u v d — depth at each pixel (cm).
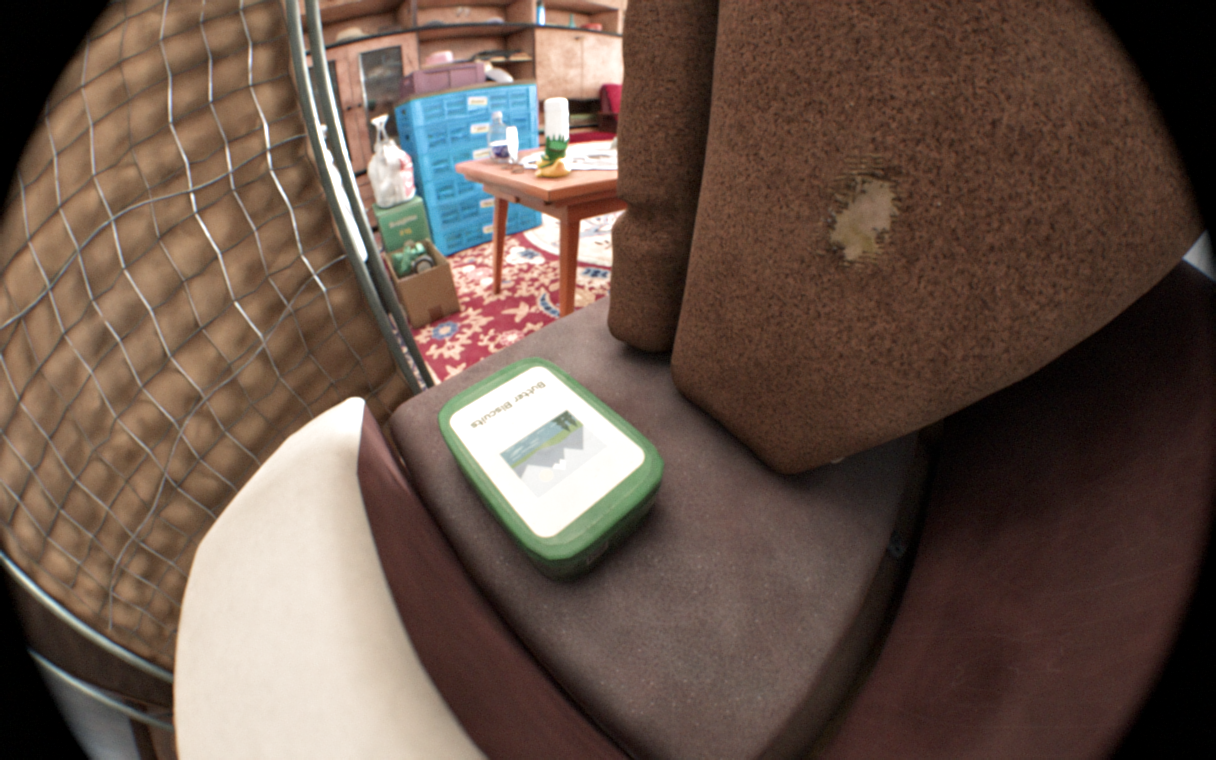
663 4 16.7
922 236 13.2
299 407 45.7
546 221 186.8
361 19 110.3
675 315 40.0
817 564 28.0
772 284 23.4
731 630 24.8
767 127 17.4
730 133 19.8
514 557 29.6
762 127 17.6
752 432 32.9
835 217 17.1
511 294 130.0
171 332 22.8
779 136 17.1
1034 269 8.1
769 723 18.7
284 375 42.2
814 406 25.5
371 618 7.5
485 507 32.8
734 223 23.6
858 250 17.2
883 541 29.5
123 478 16.2
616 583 28.2
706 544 30.4
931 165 10.7
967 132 8.0
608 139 216.2
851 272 18.1
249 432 37.1
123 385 16.4
